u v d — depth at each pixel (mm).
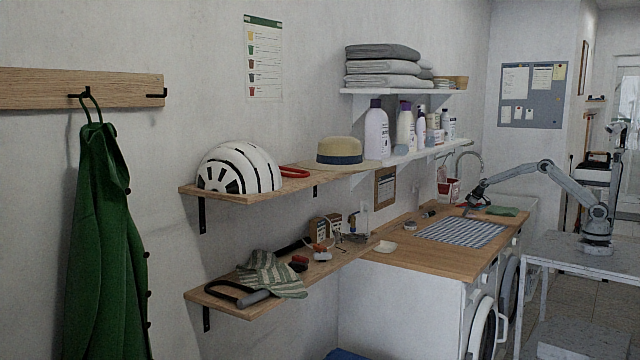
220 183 1335
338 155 1767
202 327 1564
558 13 3855
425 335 2088
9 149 1026
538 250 2511
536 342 2733
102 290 1068
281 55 1765
